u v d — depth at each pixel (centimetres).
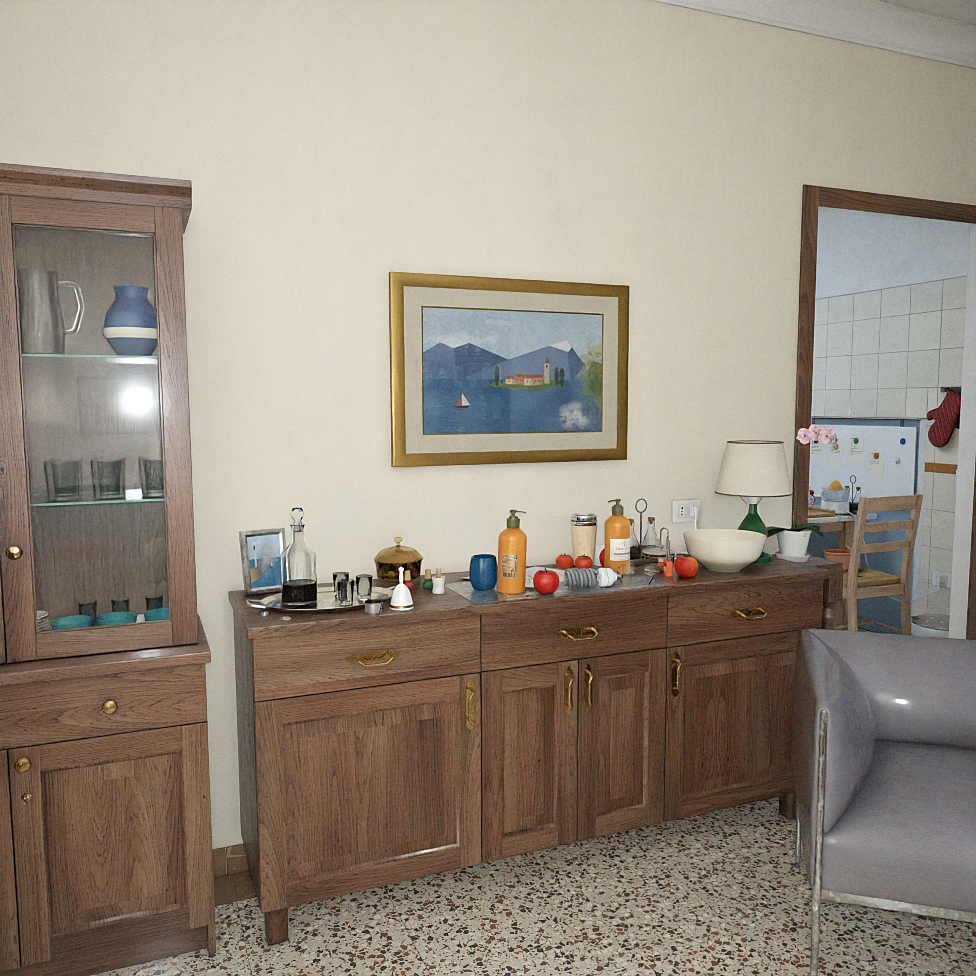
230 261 236.9
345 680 214.7
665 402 296.1
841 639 242.5
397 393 256.0
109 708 195.4
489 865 256.2
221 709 247.2
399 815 223.9
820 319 524.7
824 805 187.8
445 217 259.6
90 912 201.4
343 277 249.4
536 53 266.0
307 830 214.6
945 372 445.6
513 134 265.6
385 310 255.1
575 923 227.4
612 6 274.6
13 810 192.6
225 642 245.9
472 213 262.8
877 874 185.2
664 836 273.1
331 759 215.3
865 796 199.1
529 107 266.8
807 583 270.4
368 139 248.5
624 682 247.7
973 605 363.8
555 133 271.0
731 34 292.7
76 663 195.4
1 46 211.6
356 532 257.9
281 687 208.6
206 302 235.5
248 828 230.9
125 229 196.5
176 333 202.7
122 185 194.2
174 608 208.3
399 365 255.5
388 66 248.8
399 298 253.6
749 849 264.9
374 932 223.8
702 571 270.0
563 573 266.4
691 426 301.2
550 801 241.9
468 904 236.2
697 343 299.0
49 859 197.1
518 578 237.6
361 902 237.3
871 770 211.2
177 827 207.6
